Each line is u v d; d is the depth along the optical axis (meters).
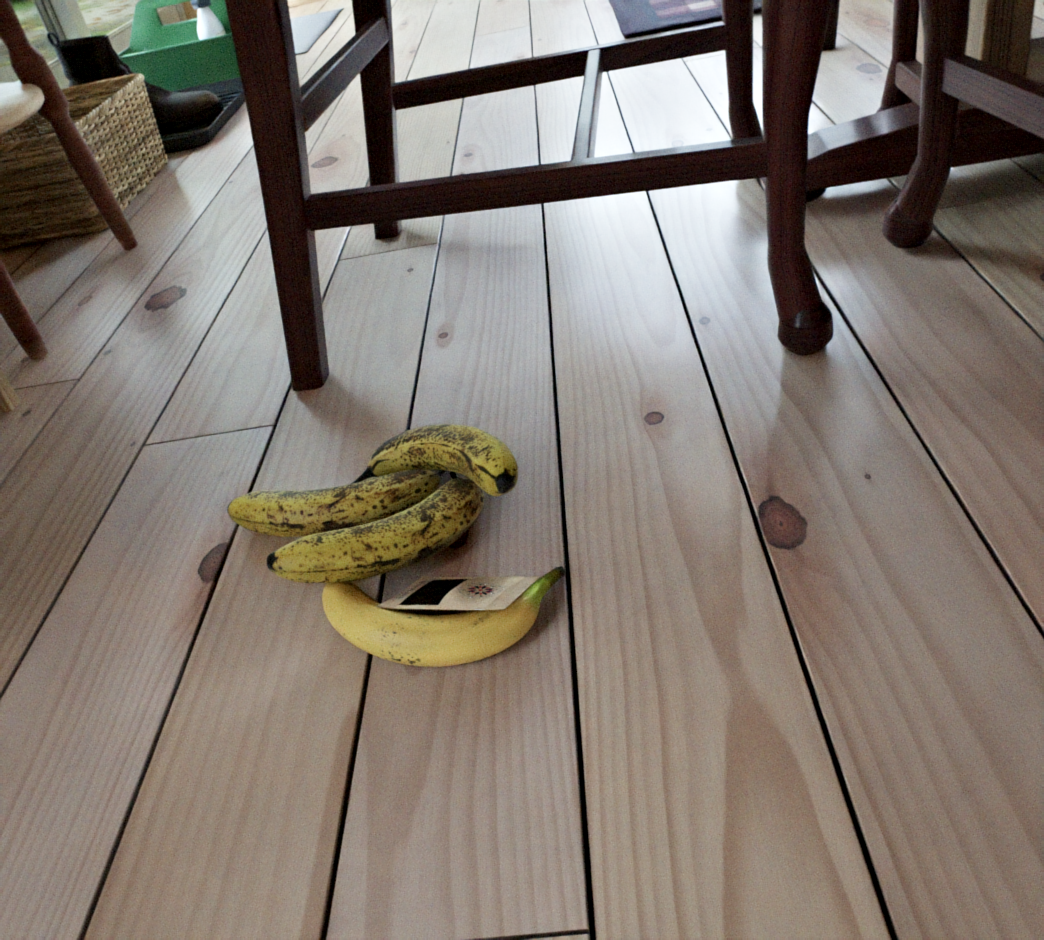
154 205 1.524
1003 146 0.994
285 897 0.477
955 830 0.441
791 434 0.712
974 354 0.753
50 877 0.513
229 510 0.730
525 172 0.758
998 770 0.461
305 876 0.485
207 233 1.358
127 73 1.874
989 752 0.470
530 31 2.086
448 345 0.934
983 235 0.913
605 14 2.072
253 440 0.854
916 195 0.878
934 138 0.842
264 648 0.629
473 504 0.674
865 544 0.604
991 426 0.676
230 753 0.560
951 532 0.598
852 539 0.609
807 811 0.462
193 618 0.668
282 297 0.854
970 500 0.618
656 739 0.513
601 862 0.461
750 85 1.071
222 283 1.186
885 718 0.497
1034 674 0.502
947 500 0.622
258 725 0.574
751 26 1.034
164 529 0.765
